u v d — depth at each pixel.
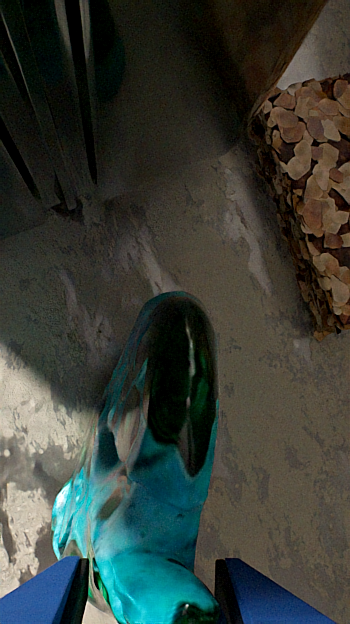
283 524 0.199
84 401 0.192
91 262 0.194
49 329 0.190
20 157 0.111
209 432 0.101
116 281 0.195
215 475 0.197
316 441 0.202
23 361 0.189
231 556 0.197
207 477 0.099
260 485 0.199
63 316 0.191
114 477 0.121
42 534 0.189
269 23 0.090
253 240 0.201
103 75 0.084
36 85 0.081
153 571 0.090
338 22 0.208
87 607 0.190
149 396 0.106
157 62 0.087
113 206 0.196
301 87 0.184
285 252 0.202
